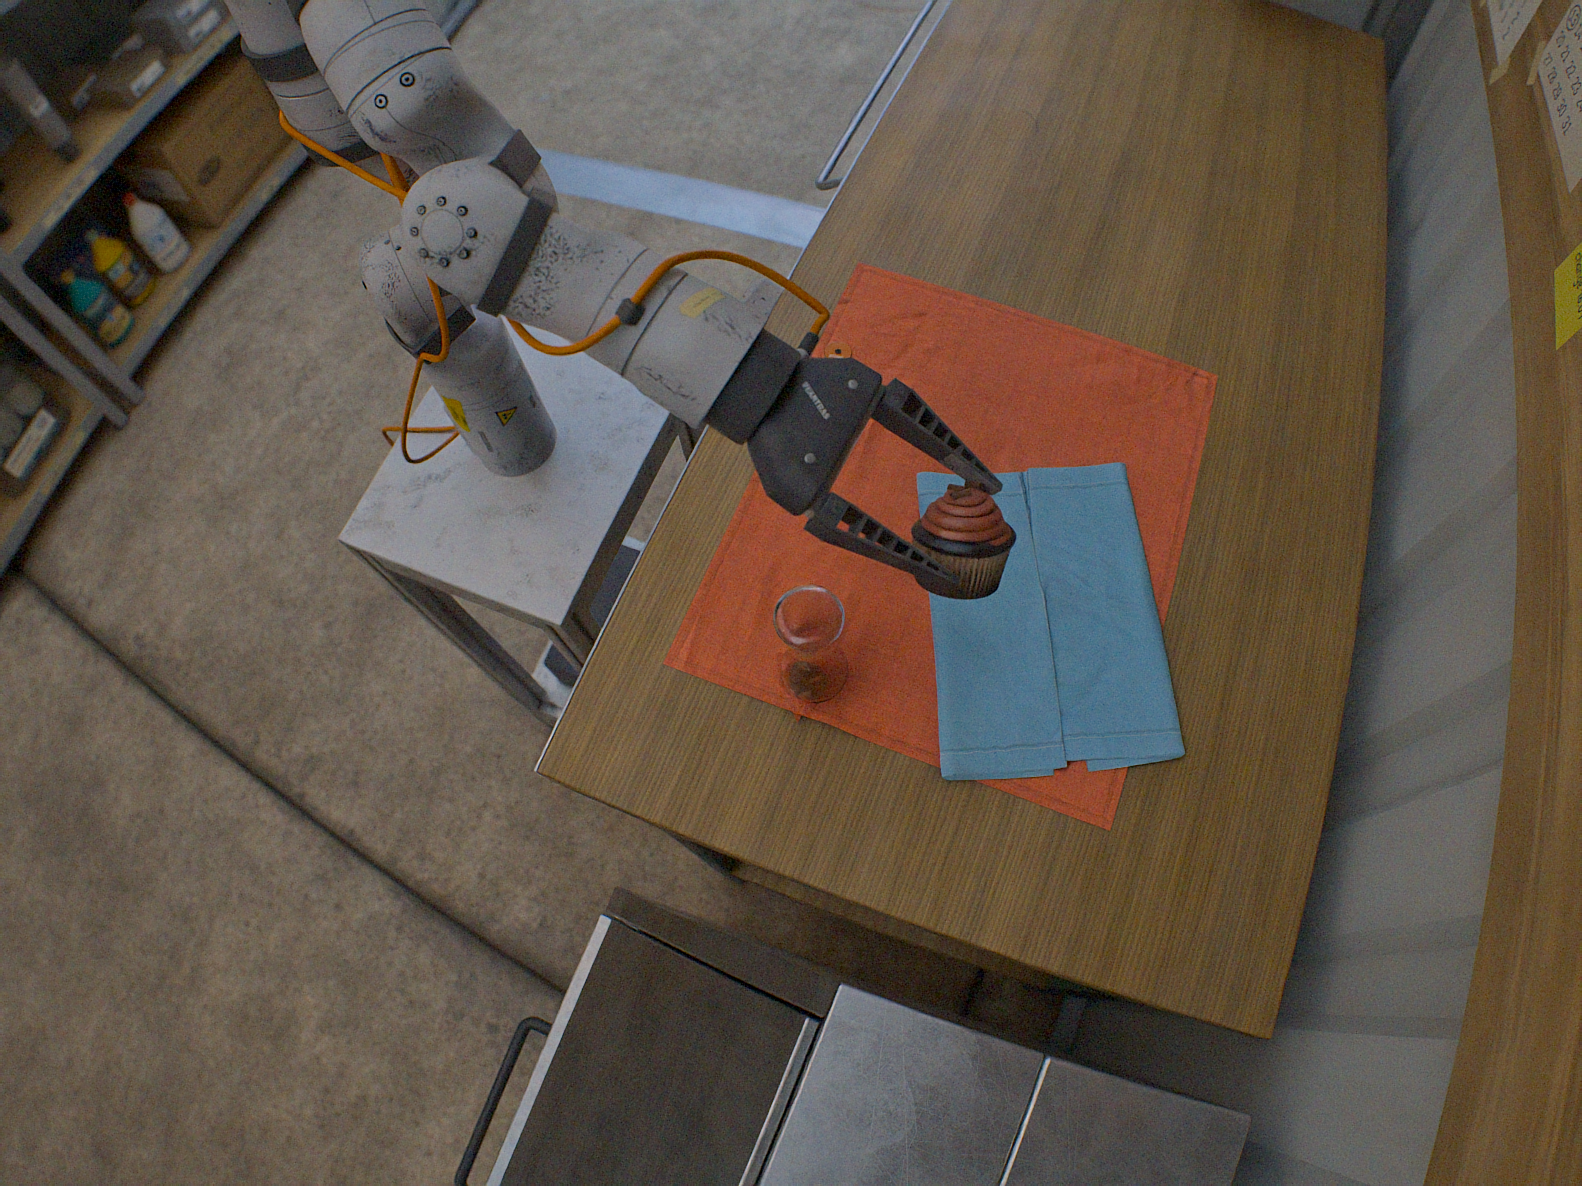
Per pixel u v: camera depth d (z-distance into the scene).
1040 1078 0.602
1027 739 0.726
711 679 0.755
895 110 1.033
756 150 2.263
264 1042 1.428
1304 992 0.739
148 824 1.587
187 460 1.931
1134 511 0.803
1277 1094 0.675
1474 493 0.701
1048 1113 0.592
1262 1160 0.666
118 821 1.588
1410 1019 0.556
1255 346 0.886
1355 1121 0.545
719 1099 0.649
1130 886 0.683
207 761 1.641
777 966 0.686
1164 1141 0.579
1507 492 0.663
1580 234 0.499
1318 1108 0.602
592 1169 0.701
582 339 0.480
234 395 2.001
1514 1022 0.361
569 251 0.453
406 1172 1.347
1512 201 0.616
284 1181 1.328
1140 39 1.101
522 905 1.538
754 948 0.717
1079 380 0.867
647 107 2.353
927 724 0.737
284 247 2.199
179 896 1.531
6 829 1.573
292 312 2.099
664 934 0.810
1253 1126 0.689
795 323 0.900
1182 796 0.709
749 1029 0.669
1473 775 0.583
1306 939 0.750
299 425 1.956
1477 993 0.400
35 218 1.547
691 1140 0.644
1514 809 0.430
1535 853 0.397
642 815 0.713
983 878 0.689
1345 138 1.027
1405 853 0.634
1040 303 0.907
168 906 1.522
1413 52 1.147
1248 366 0.876
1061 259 0.932
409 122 0.425
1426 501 0.798
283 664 1.722
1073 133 1.016
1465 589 0.673
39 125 1.495
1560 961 0.346
